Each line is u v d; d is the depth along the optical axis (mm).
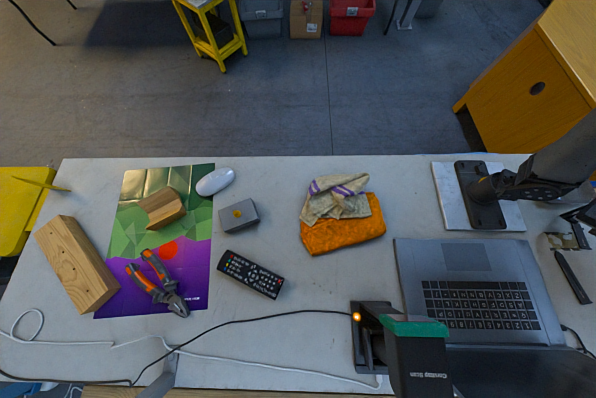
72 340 401
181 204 480
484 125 1231
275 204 481
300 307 406
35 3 2100
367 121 1452
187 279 431
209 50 1550
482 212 437
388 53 1673
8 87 1699
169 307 400
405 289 398
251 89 1594
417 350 231
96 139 1484
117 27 1917
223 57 1553
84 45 1846
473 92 1288
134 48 1807
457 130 1399
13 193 543
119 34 1881
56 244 434
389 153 1358
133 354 389
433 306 385
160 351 389
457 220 443
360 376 365
